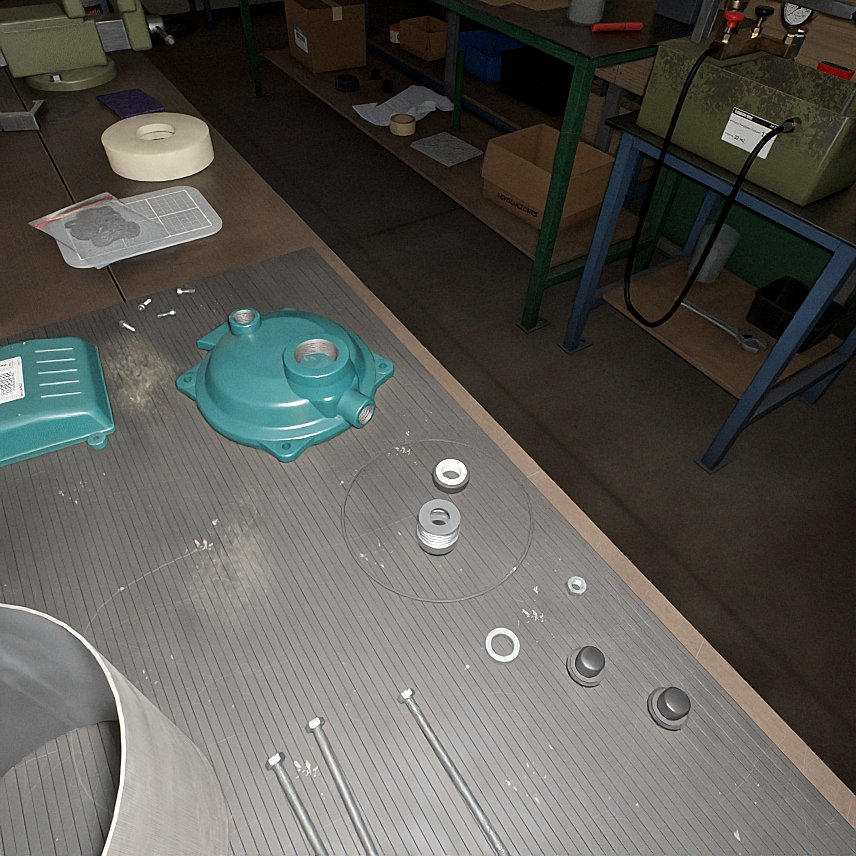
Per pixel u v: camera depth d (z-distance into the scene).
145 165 0.761
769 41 1.228
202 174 0.798
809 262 1.784
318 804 0.321
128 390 0.521
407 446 0.491
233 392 0.471
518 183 2.007
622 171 1.491
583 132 2.509
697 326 1.721
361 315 0.604
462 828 0.316
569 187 1.894
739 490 1.600
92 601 0.392
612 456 1.662
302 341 0.480
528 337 1.995
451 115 2.679
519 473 0.477
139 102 0.936
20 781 0.323
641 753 0.343
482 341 1.972
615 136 2.382
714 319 1.732
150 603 0.393
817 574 1.439
